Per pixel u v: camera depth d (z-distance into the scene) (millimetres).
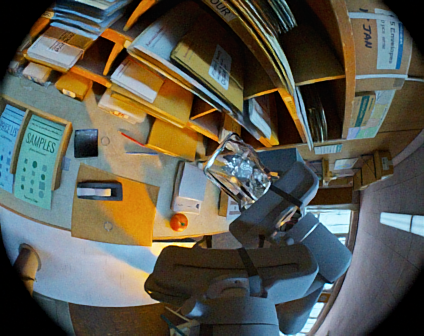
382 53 69
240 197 305
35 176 152
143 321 799
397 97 261
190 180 612
